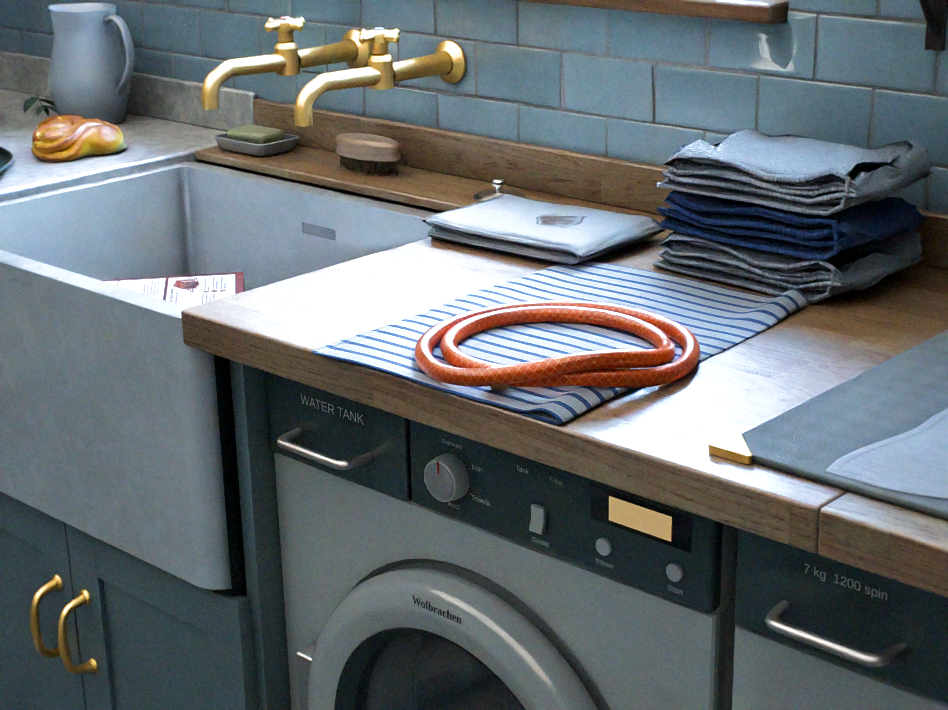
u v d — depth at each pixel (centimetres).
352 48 237.2
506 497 157.5
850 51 184.9
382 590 168.6
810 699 139.0
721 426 138.7
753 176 171.9
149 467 187.1
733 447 132.0
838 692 136.7
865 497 124.4
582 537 151.8
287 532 184.6
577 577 154.5
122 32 261.6
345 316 169.6
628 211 208.7
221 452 179.8
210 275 227.2
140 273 244.7
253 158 243.2
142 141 256.6
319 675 179.4
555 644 160.2
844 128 188.0
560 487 152.1
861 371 150.8
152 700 205.5
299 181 252.3
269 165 238.5
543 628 160.8
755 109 195.6
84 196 234.6
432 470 160.7
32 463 205.7
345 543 177.7
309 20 245.7
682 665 148.2
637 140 208.9
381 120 237.7
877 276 170.6
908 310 167.8
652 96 205.5
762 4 187.8
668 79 203.1
